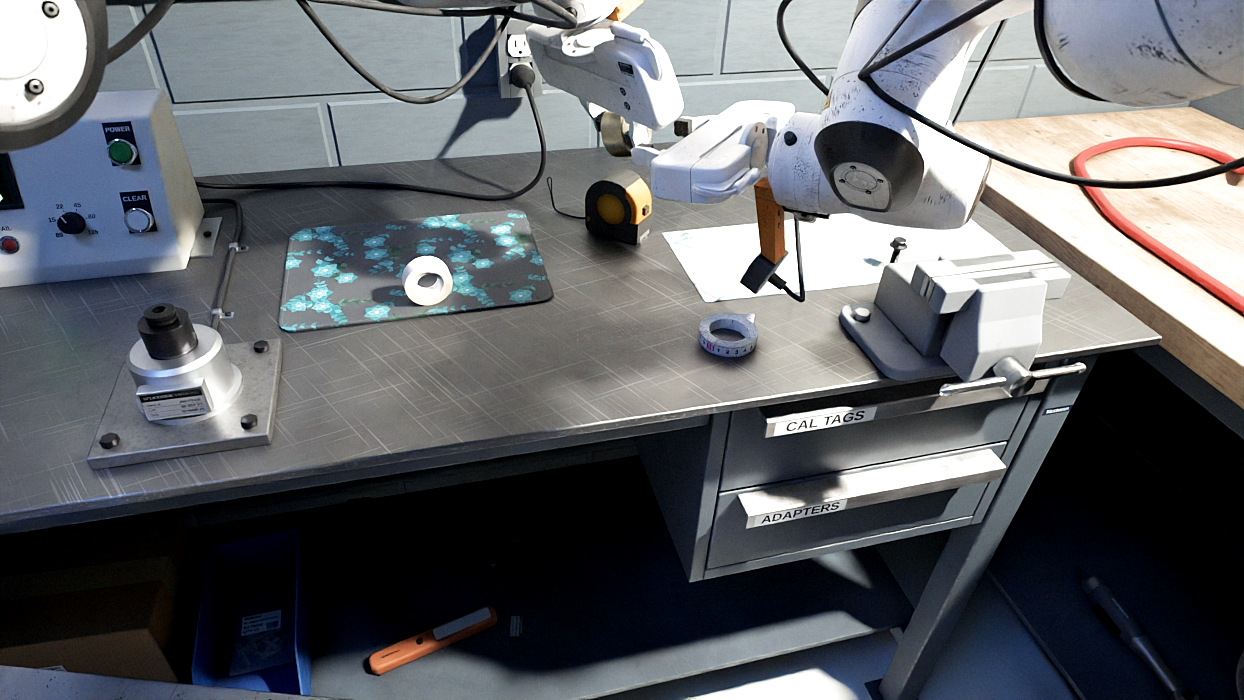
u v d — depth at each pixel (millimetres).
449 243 998
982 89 1391
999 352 745
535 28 777
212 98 1078
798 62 646
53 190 870
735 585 1435
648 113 716
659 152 752
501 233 1024
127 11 990
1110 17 383
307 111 1121
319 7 1044
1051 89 1429
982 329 734
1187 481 1653
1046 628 1384
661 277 957
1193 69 373
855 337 861
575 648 1323
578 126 1241
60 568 1201
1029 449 1027
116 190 886
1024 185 1207
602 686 1271
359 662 1289
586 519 1547
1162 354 1000
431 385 780
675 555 1485
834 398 849
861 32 610
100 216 890
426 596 1394
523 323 870
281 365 797
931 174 612
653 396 779
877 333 854
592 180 1167
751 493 936
